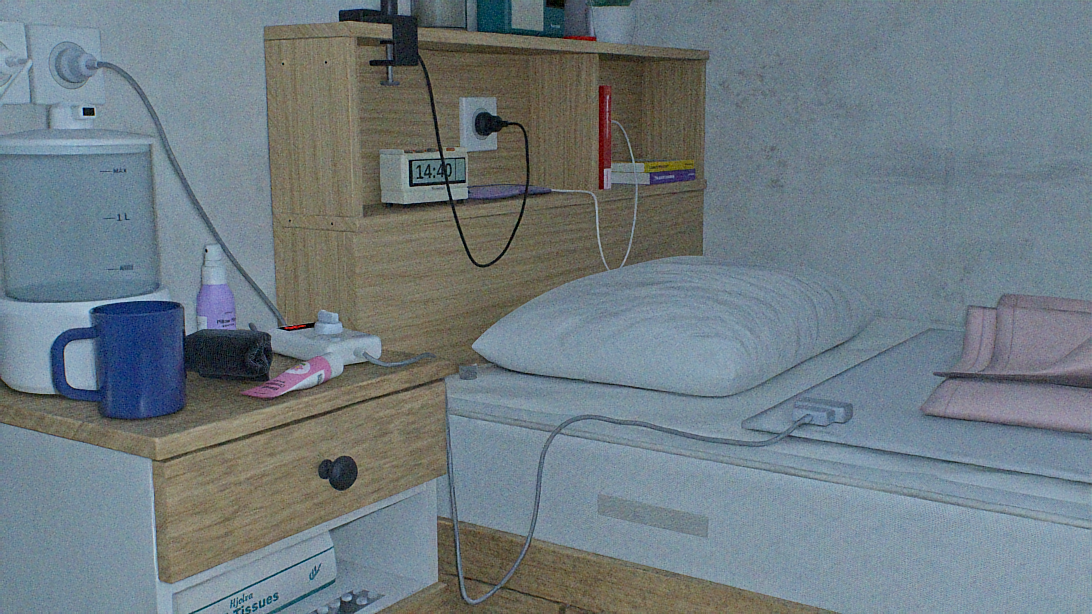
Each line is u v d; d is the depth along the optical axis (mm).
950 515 1135
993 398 1303
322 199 1513
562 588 1382
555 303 1605
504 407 1456
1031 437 1258
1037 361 1505
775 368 1547
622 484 1340
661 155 2289
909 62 2023
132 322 1049
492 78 1904
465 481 1471
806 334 1635
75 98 1312
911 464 1211
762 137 2191
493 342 1605
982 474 1172
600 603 1354
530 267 1814
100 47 1332
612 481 1347
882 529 1173
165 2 1410
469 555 1456
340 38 1457
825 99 2114
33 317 1136
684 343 1466
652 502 1320
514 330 1596
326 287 1531
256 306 1567
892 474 1186
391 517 1381
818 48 2108
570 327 1555
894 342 1828
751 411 1409
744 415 1390
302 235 1542
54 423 1088
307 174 1522
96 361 1067
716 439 1270
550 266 1859
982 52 1955
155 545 1041
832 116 2111
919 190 2043
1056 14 1886
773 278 1682
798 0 2117
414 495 1356
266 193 1564
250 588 1246
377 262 1530
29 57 1271
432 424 1312
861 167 2094
